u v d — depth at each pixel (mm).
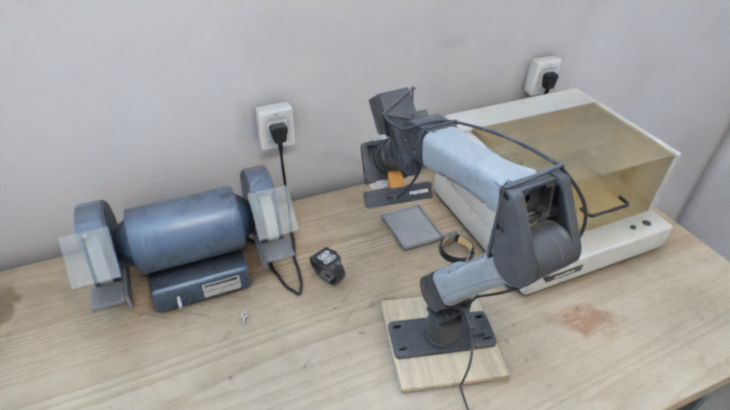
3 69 806
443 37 1105
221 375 850
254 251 1076
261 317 944
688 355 905
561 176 582
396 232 1129
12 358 864
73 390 822
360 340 911
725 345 923
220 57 934
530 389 845
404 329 905
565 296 1003
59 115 883
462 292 745
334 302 976
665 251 1110
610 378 865
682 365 888
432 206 1208
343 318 947
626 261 1083
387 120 767
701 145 1841
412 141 755
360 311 961
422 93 1176
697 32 1441
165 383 836
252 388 833
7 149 883
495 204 605
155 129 969
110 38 841
